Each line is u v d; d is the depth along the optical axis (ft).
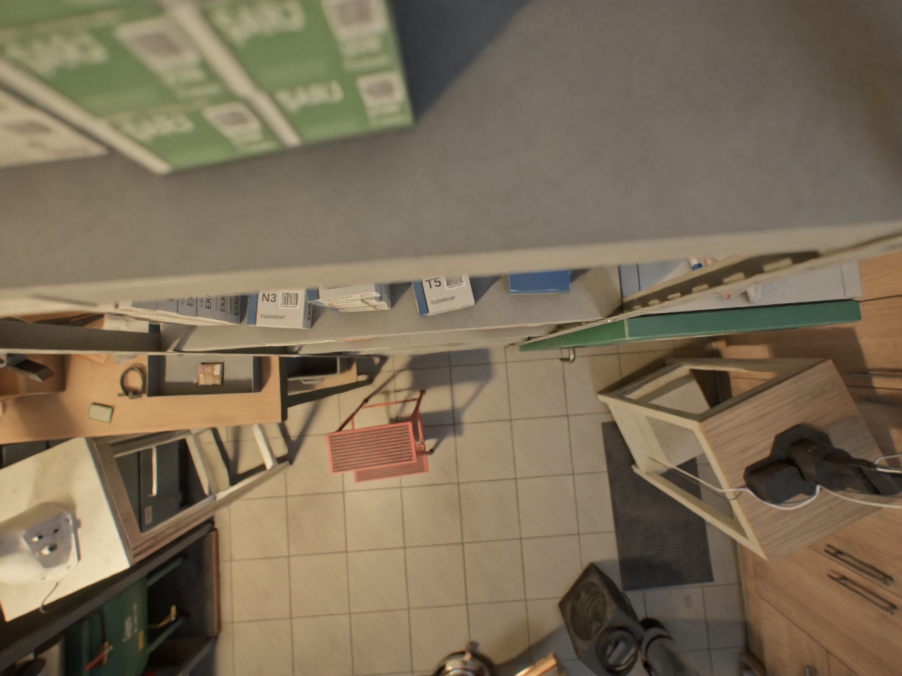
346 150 0.478
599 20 0.488
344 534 5.338
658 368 5.476
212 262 0.468
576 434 5.417
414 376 5.492
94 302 0.558
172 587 5.174
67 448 2.838
